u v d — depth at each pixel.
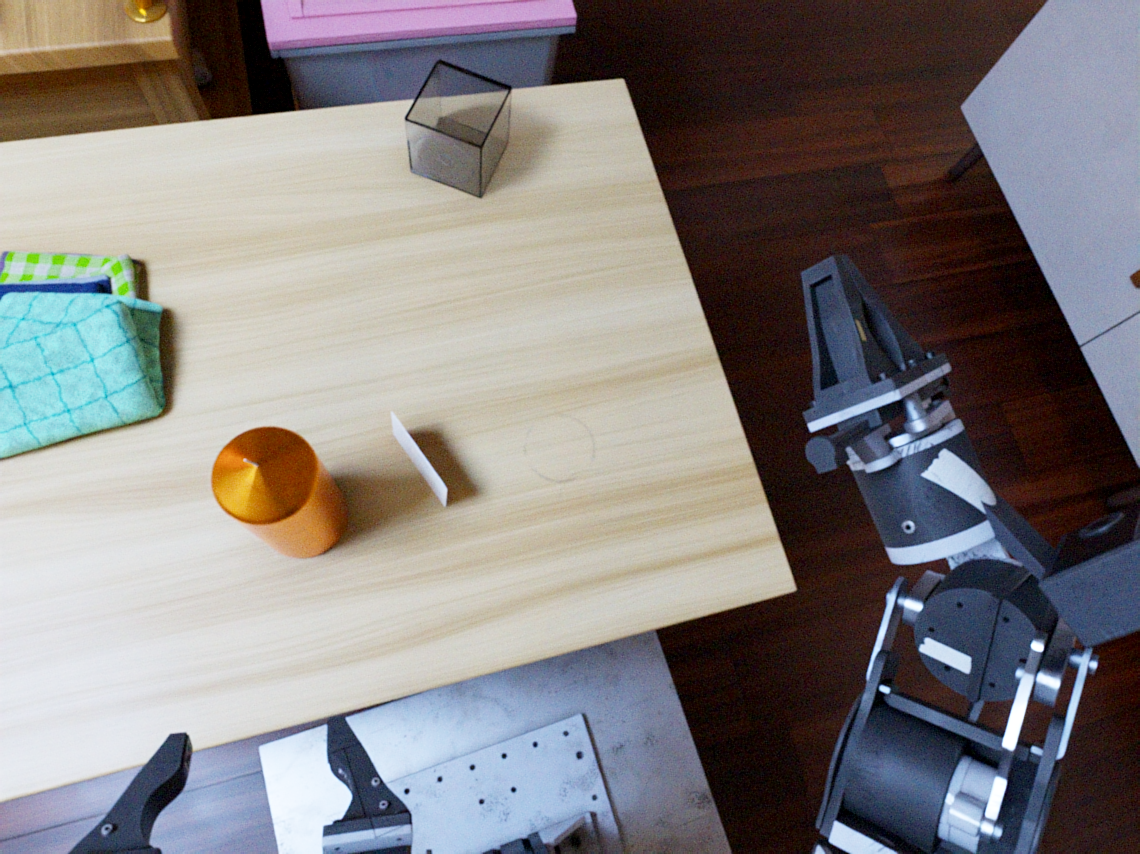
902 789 0.343
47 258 0.663
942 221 1.766
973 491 0.345
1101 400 1.660
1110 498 1.565
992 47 1.995
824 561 1.440
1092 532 0.333
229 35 1.360
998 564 0.371
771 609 1.393
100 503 0.606
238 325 0.674
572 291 0.735
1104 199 1.374
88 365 0.602
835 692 1.359
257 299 0.685
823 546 1.450
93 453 0.618
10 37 0.694
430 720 0.814
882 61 1.915
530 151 0.783
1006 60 1.519
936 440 0.345
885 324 0.380
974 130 1.636
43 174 0.695
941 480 0.343
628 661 0.865
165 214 0.700
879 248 1.712
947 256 1.733
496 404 0.684
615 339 0.724
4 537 0.587
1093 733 1.402
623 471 0.680
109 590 0.585
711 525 0.675
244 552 0.610
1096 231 1.402
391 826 0.367
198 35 1.350
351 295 0.699
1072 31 1.367
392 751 0.798
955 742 0.350
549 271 0.739
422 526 0.637
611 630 0.631
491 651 0.612
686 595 0.650
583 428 0.688
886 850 0.344
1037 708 1.403
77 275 0.663
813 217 1.714
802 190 1.736
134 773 1.159
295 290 0.693
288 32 0.871
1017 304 1.716
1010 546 0.340
